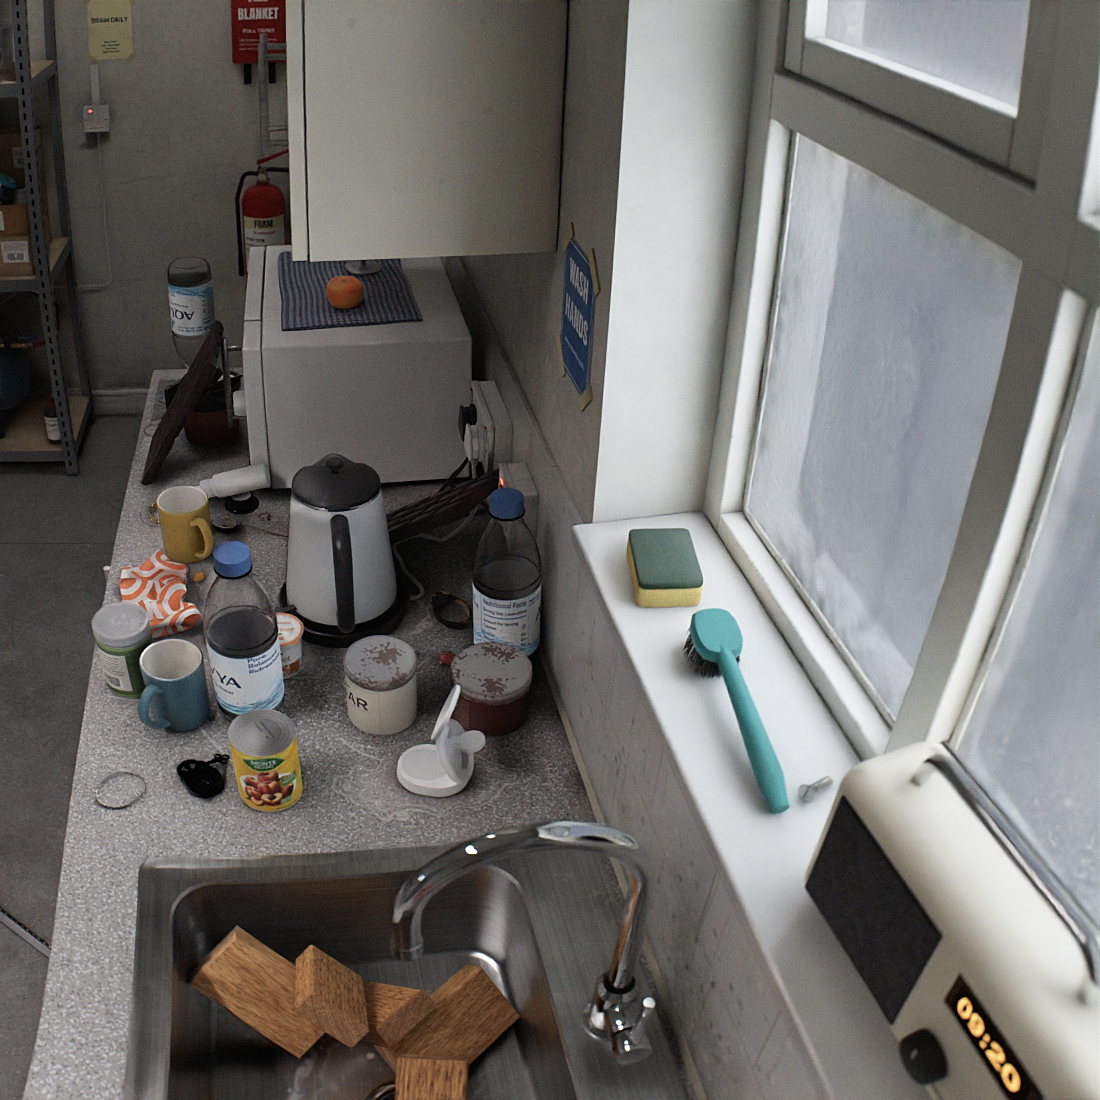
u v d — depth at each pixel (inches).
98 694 47.14
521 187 47.19
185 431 71.87
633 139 38.55
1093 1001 15.28
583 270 43.98
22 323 138.34
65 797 77.66
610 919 35.74
